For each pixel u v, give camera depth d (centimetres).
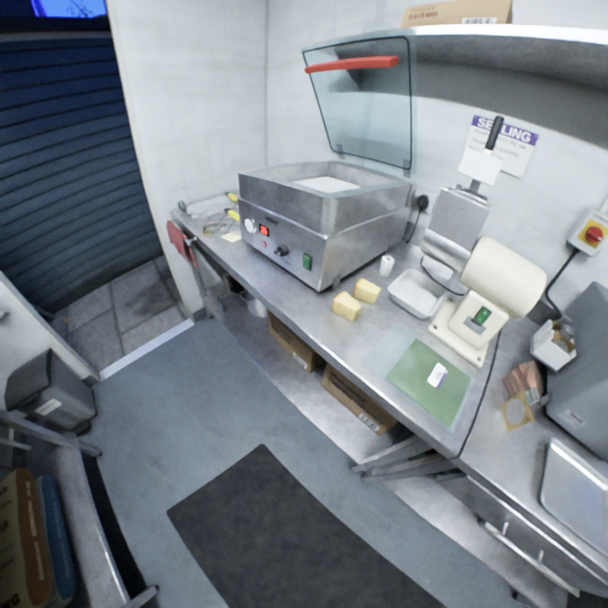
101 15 349.2
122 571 46.4
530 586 31.8
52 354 79.6
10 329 60.1
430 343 50.7
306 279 60.8
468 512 60.2
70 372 92.0
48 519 37.3
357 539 71.2
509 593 39.6
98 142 117.9
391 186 56.8
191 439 103.9
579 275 40.8
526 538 22.3
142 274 207.8
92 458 81.3
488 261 37.0
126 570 47.3
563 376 32.8
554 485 22.1
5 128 61.0
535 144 35.8
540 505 20.6
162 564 53.7
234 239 81.7
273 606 47.6
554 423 31.7
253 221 66.6
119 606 29.2
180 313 171.5
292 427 115.5
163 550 58.5
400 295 62.7
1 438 55.4
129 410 108.6
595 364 24.3
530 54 20.4
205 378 133.0
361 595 51.1
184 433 105.7
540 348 38.0
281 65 79.1
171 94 67.4
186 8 43.5
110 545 53.0
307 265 56.6
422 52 37.8
